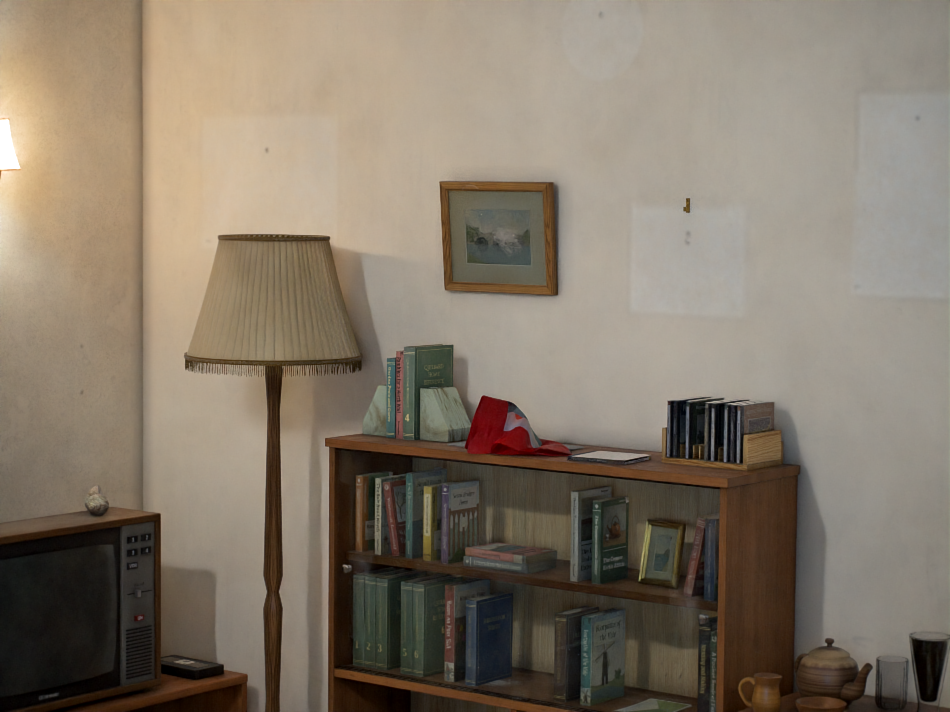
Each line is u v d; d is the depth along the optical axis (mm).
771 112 4959
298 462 5847
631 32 5166
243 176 5910
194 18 5986
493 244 5409
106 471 6086
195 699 5984
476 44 5433
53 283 5904
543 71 5319
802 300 4937
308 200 5779
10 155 5569
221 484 6016
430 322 5562
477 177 5452
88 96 5965
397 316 5623
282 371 5559
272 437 5559
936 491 4769
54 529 5386
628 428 5228
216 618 6053
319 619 5832
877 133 4808
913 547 4808
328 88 5720
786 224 4951
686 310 5117
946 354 4739
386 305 5643
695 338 5106
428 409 5326
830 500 4921
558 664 5067
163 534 6156
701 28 5054
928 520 4783
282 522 5891
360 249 5684
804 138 4913
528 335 5385
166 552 6153
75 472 5999
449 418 5316
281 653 5917
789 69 4926
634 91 5170
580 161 5269
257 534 5947
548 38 5305
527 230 5343
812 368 4931
